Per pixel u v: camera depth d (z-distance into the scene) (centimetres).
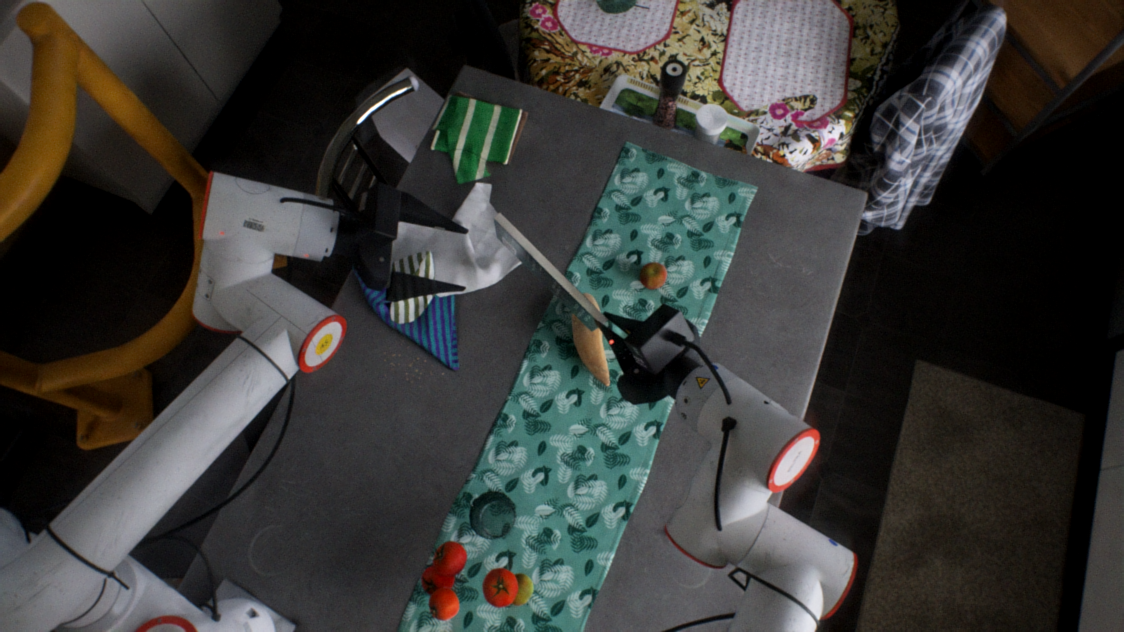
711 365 73.5
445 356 134.1
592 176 148.6
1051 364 226.9
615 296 139.1
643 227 144.2
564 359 134.7
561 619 119.0
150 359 193.0
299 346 79.8
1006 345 229.4
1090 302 234.1
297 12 281.6
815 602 70.4
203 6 233.4
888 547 207.9
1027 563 205.8
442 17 279.5
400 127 237.2
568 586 120.7
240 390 76.6
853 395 224.4
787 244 142.5
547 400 132.0
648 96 173.4
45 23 144.6
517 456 128.5
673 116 165.5
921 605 202.3
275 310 80.8
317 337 81.3
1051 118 228.9
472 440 129.7
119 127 218.6
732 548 73.4
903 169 167.6
